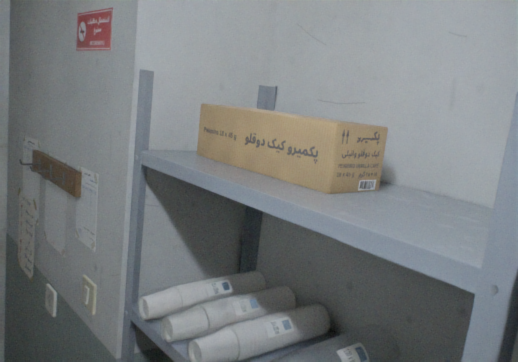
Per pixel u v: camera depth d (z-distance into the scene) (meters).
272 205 0.742
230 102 1.251
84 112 1.306
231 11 1.195
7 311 2.073
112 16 1.143
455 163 0.912
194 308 1.029
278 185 0.838
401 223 0.653
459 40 0.899
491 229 0.481
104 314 1.242
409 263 0.559
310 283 1.219
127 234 1.142
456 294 0.919
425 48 0.953
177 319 0.987
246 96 1.280
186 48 1.138
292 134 0.867
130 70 1.081
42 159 1.548
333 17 1.133
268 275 1.344
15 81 1.851
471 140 0.887
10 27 1.883
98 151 1.239
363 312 1.092
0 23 1.871
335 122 0.809
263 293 1.134
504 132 0.841
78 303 1.389
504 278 0.473
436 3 0.932
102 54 1.199
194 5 1.127
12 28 1.860
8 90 1.937
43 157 1.539
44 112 1.581
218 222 1.309
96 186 1.252
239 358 0.937
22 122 1.792
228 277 1.213
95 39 1.227
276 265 1.317
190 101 1.175
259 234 1.354
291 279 1.273
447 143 0.924
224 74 1.221
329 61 1.147
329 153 0.801
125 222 1.132
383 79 1.031
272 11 1.276
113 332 1.201
